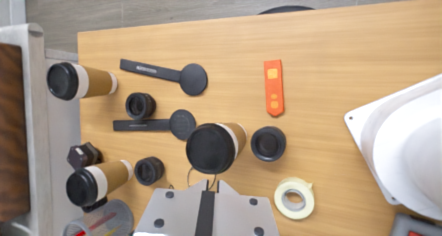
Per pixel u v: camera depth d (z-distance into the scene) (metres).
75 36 1.597
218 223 0.135
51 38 1.700
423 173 0.176
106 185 0.399
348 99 0.307
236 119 0.373
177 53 0.406
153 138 0.443
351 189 0.315
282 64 0.337
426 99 0.216
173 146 0.426
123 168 0.444
